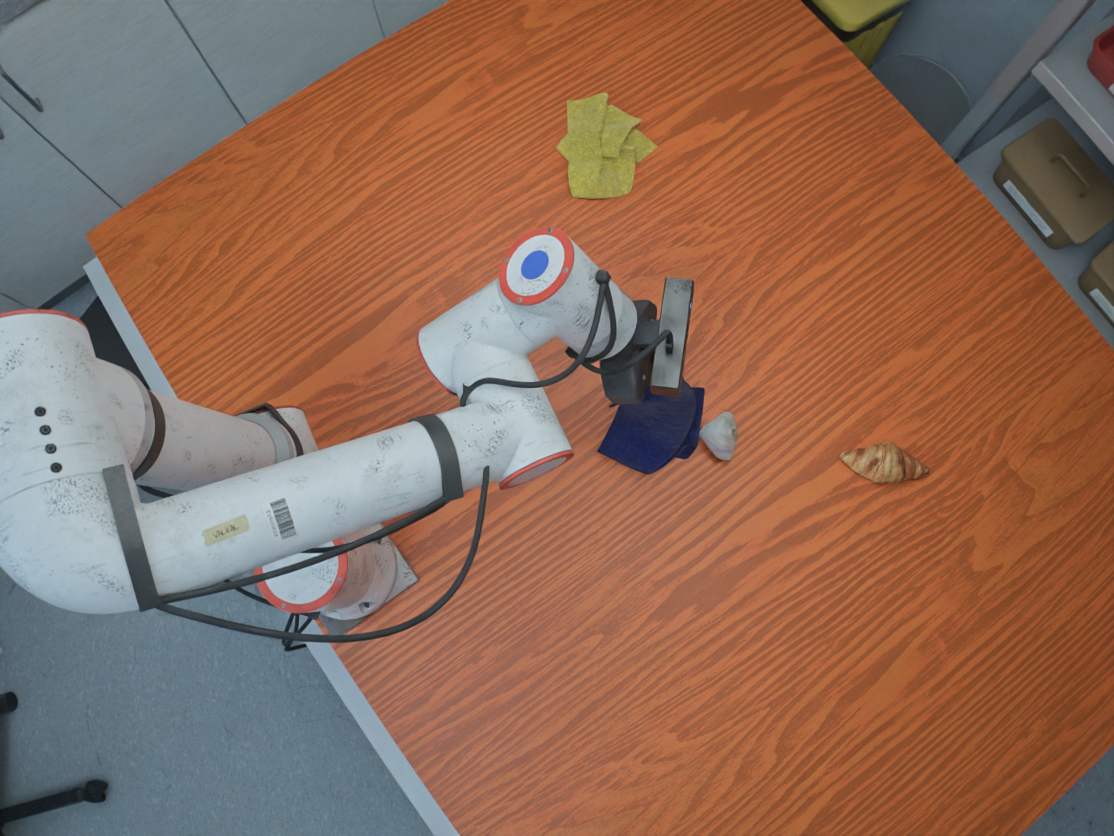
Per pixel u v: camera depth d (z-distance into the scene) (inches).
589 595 43.51
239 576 70.88
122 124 59.99
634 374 32.17
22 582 19.76
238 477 23.29
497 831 40.82
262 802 66.58
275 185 49.01
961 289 47.31
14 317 20.70
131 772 67.03
